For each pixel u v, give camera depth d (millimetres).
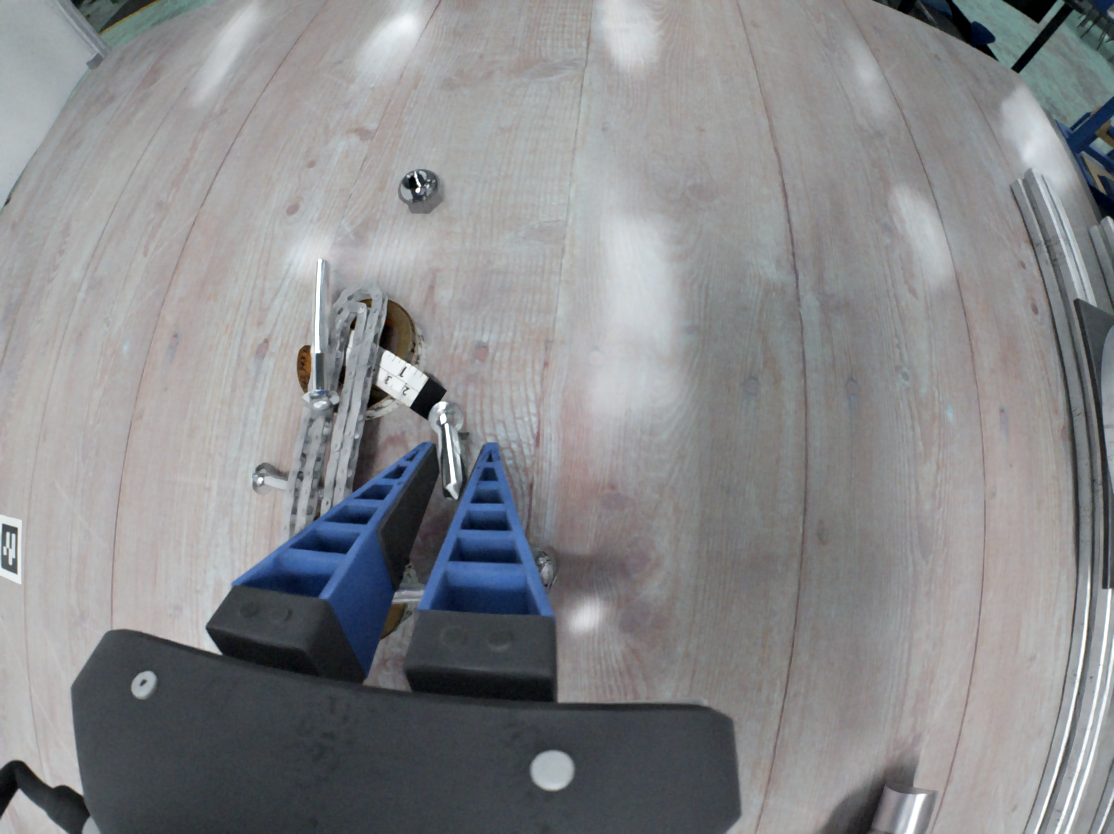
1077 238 238
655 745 54
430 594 82
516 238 227
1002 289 224
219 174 247
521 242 227
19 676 174
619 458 205
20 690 171
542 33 265
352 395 181
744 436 206
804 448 205
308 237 231
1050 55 1586
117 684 50
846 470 202
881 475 201
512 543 102
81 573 193
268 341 219
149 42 313
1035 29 1678
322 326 186
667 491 202
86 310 230
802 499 200
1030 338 217
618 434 207
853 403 209
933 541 194
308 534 100
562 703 61
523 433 208
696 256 224
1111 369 165
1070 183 253
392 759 50
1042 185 211
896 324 217
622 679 186
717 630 189
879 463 203
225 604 74
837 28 277
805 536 197
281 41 280
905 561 192
